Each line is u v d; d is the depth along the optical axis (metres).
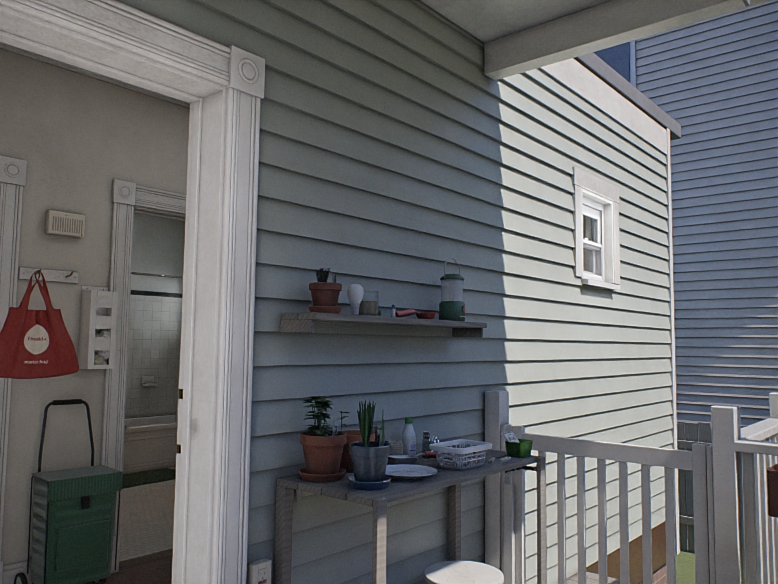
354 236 2.461
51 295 3.468
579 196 3.966
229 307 1.987
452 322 2.606
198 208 2.067
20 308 3.276
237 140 2.038
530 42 3.045
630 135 4.709
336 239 2.381
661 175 5.195
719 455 2.408
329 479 2.055
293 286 2.223
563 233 3.820
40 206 3.446
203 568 1.919
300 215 2.267
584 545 2.747
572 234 3.916
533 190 3.551
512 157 3.401
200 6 2.001
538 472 2.554
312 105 2.325
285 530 2.081
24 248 3.377
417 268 2.752
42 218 3.451
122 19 1.770
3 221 3.291
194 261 2.047
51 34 1.673
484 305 3.129
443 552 2.803
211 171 2.036
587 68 4.183
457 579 2.465
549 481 3.534
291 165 2.234
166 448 6.676
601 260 4.344
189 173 2.117
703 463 2.463
